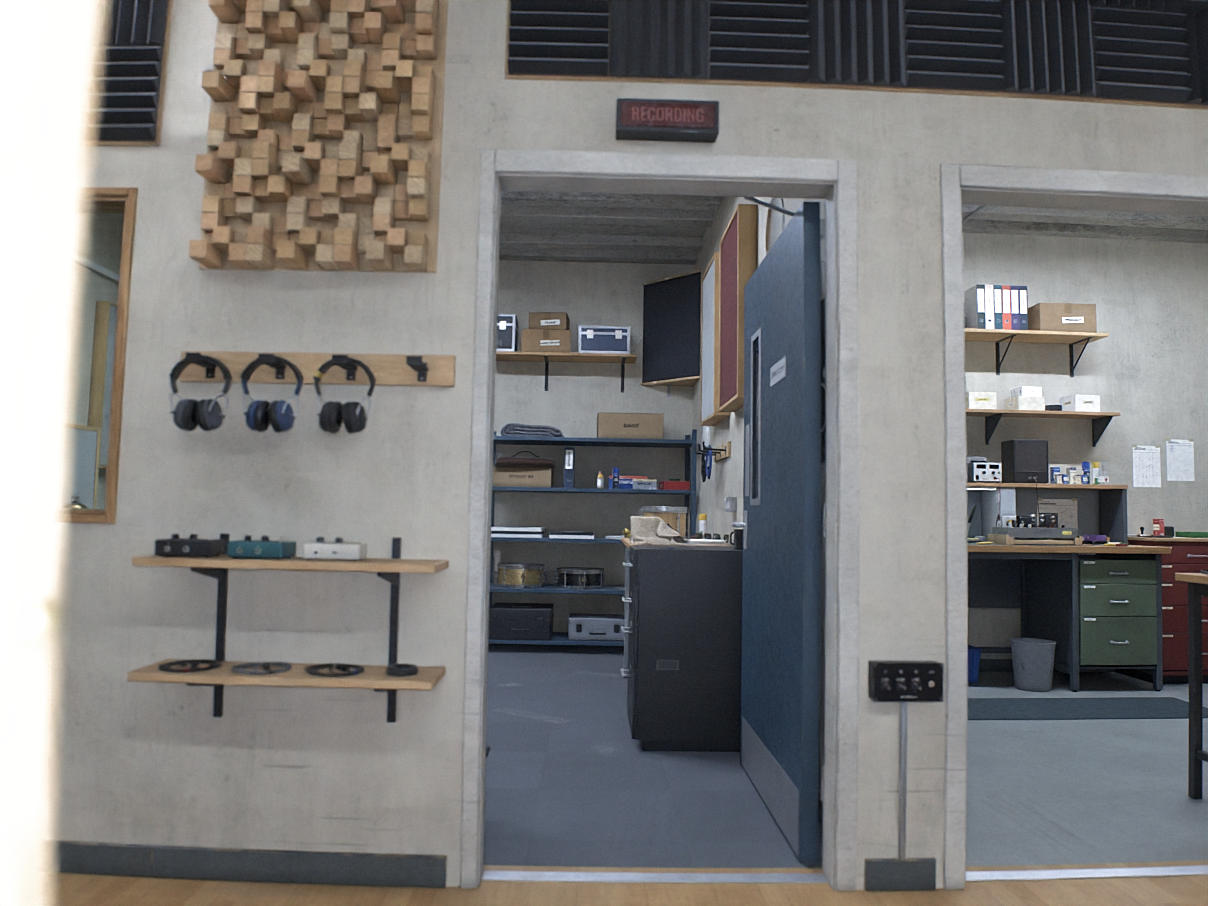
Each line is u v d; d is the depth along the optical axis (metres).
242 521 2.364
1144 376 5.854
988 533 5.617
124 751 2.314
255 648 2.340
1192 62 2.471
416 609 2.355
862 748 2.348
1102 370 5.852
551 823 2.804
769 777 2.928
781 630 2.812
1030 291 5.883
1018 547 5.012
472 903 2.206
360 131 2.436
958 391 2.411
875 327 2.433
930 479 2.405
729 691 3.714
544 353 6.501
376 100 2.359
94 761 2.310
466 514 2.376
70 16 0.450
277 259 2.405
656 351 6.712
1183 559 5.283
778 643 2.852
